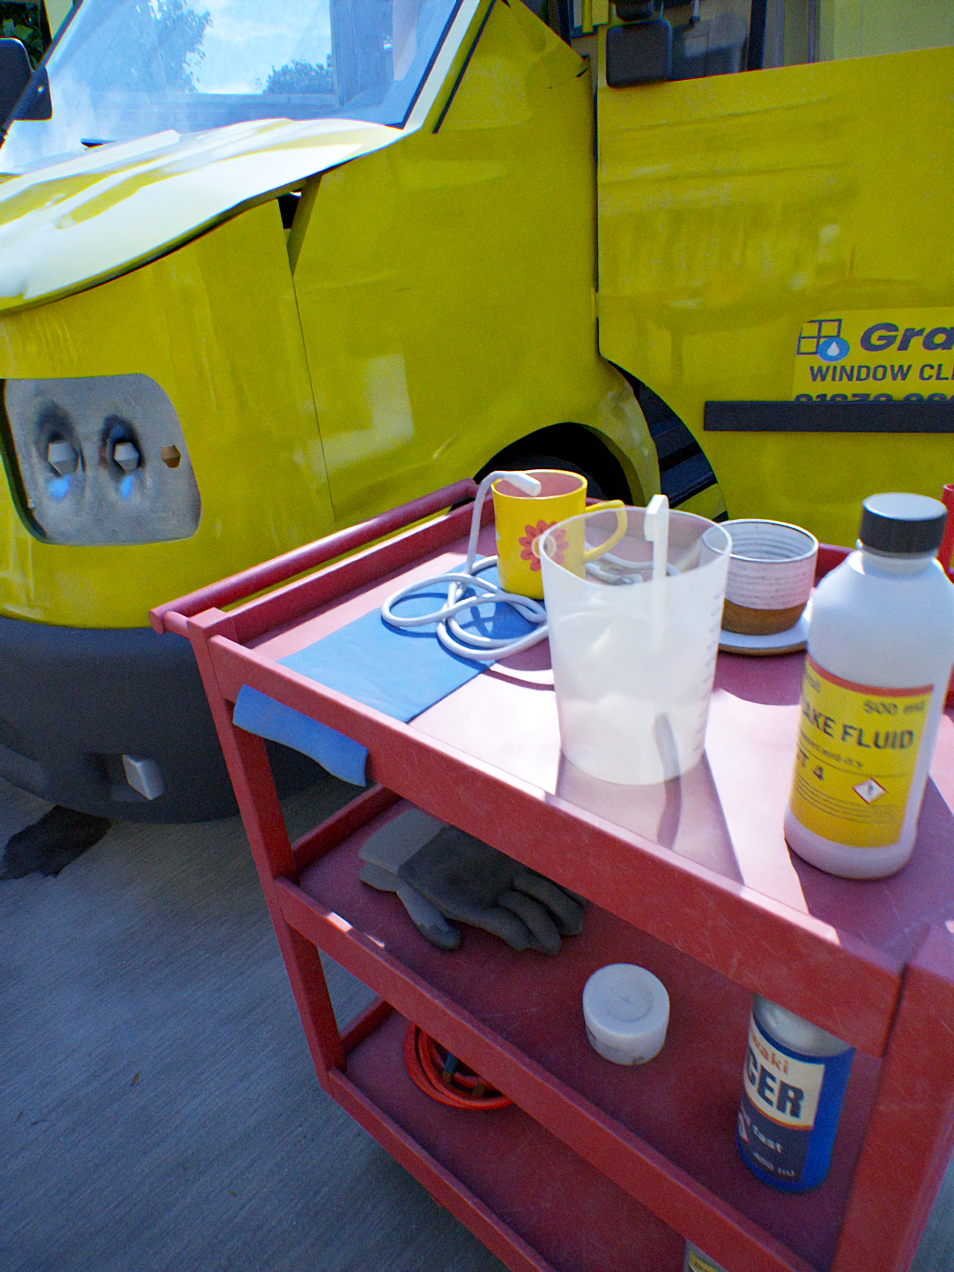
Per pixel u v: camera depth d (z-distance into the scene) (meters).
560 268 1.421
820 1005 0.394
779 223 1.356
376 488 1.245
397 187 1.124
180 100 5.828
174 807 1.235
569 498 0.719
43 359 0.999
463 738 0.589
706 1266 0.672
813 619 0.404
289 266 1.035
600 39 1.328
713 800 0.509
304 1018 0.957
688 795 0.515
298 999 0.942
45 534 1.118
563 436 1.774
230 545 1.102
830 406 1.457
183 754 1.171
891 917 0.420
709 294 1.443
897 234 1.310
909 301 1.350
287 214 1.564
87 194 1.090
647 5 1.218
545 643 0.701
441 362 1.273
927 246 1.304
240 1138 1.140
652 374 1.541
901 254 1.321
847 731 0.404
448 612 0.731
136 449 1.068
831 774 0.421
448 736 0.593
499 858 0.808
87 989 1.385
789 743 0.553
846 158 1.285
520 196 1.302
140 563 1.084
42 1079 1.245
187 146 1.214
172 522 1.078
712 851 0.471
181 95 5.824
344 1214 1.043
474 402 1.352
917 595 0.370
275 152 1.095
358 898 0.842
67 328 0.970
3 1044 1.305
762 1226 0.552
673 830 0.489
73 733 1.180
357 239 1.100
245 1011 1.321
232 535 1.098
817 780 0.429
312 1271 0.990
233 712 0.740
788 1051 0.502
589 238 1.458
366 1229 1.026
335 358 1.124
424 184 1.157
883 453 1.481
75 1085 1.232
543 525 0.724
